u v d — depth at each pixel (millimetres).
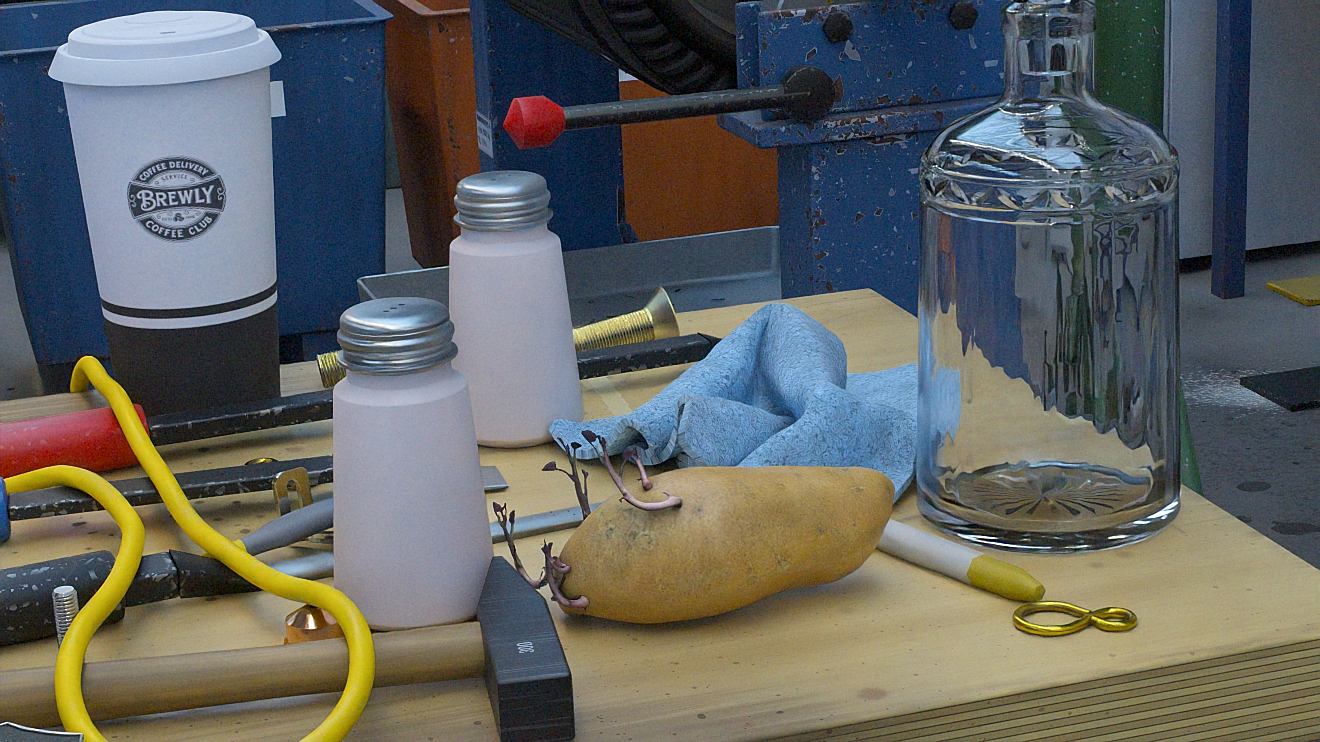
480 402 1031
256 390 1079
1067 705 803
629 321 1148
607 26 1849
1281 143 4215
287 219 3726
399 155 4129
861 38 1712
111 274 1056
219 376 1065
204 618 879
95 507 956
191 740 785
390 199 5027
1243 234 4059
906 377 1082
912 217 1751
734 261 2674
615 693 804
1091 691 804
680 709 791
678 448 991
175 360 1059
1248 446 3398
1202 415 3530
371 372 832
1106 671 805
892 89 1729
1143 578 877
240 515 977
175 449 1058
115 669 791
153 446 984
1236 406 3562
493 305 1019
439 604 849
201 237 1043
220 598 896
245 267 1059
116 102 1022
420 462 837
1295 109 4206
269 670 796
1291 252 4342
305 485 948
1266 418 3506
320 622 837
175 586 881
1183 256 4216
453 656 804
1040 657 817
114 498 933
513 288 1017
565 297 1037
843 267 1745
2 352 4099
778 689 802
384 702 805
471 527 853
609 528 840
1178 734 819
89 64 1020
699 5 1913
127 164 1031
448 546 847
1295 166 4236
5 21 3922
